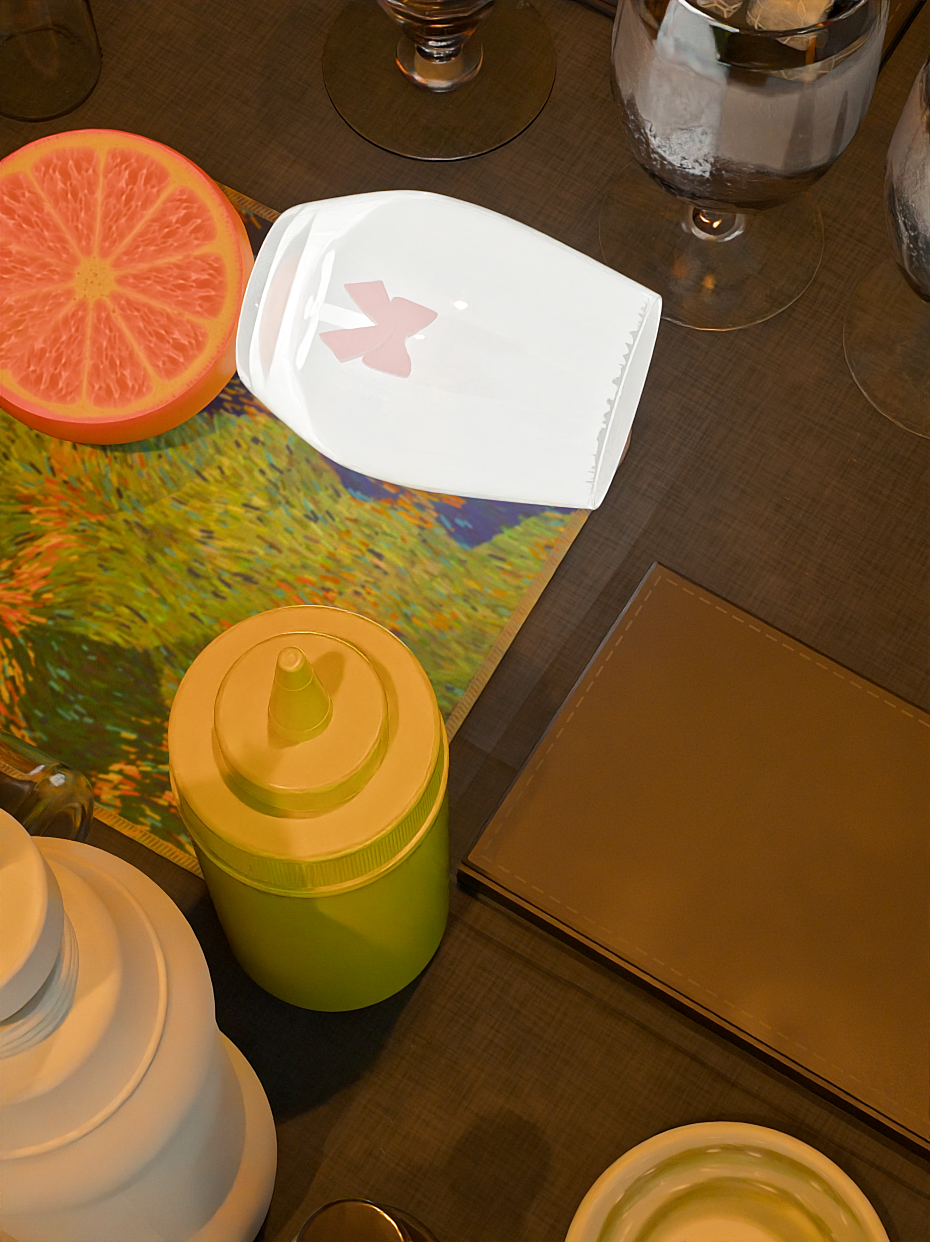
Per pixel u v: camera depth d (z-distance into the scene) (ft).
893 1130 2.232
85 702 2.432
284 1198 2.244
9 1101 1.451
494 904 2.355
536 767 2.366
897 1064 2.252
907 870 2.326
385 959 2.160
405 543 2.502
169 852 2.370
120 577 2.486
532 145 2.701
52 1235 1.737
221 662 1.893
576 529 2.508
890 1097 2.240
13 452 2.543
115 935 1.492
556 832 2.340
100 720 2.424
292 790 1.808
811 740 2.378
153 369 2.367
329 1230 1.695
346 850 1.834
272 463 2.538
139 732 2.419
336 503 2.520
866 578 2.493
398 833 1.863
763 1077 2.289
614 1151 2.261
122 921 1.523
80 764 2.406
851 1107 2.244
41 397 2.363
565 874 2.324
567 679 2.448
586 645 2.463
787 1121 2.272
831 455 2.548
